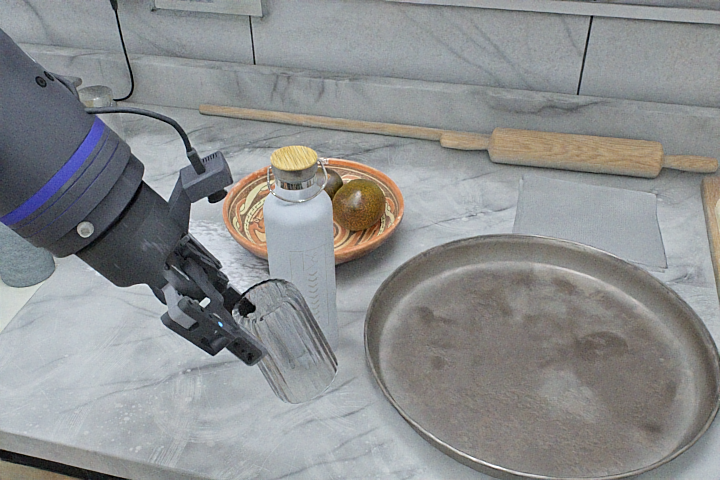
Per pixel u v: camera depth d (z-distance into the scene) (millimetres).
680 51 1142
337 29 1270
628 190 1102
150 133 1318
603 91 1212
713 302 915
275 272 763
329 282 779
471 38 1218
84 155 473
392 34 1250
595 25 1153
